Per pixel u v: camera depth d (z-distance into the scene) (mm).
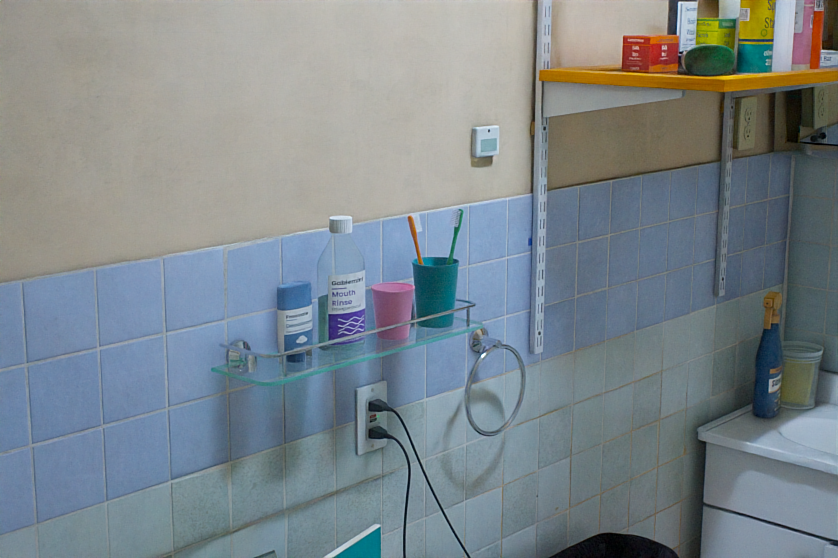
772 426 3030
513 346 2469
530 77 2402
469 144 2302
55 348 1730
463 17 2242
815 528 2856
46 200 1698
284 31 1952
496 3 2301
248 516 2031
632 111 2663
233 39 1884
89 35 1709
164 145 1822
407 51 2153
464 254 2323
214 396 1946
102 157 1751
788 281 3246
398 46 2136
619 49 2597
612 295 2691
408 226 2204
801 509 2872
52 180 1700
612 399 2749
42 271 1709
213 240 1911
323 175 2054
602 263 2649
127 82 1763
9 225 1664
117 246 1789
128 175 1786
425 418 2312
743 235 3065
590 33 2518
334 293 1970
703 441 3065
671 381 2917
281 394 2044
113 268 1779
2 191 1650
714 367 3053
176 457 1908
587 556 2633
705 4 2808
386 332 2069
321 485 2140
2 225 1657
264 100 1943
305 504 2121
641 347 2804
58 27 1674
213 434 1954
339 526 2187
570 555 2604
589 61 2529
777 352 3061
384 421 2222
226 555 2009
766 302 3019
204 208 1890
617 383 2755
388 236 2172
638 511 2894
